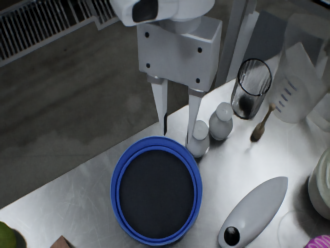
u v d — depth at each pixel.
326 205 0.684
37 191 0.745
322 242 0.715
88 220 0.738
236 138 0.791
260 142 0.792
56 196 0.745
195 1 0.428
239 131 0.795
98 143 1.684
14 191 1.618
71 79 1.745
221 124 0.734
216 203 0.758
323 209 0.712
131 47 1.797
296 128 0.803
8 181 1.626
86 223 0.736
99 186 0.754
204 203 0.757
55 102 1.716
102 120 1.709
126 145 0.775
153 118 1.723
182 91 1.760
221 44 1.825
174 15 0.436
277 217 0.758
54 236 0.728
